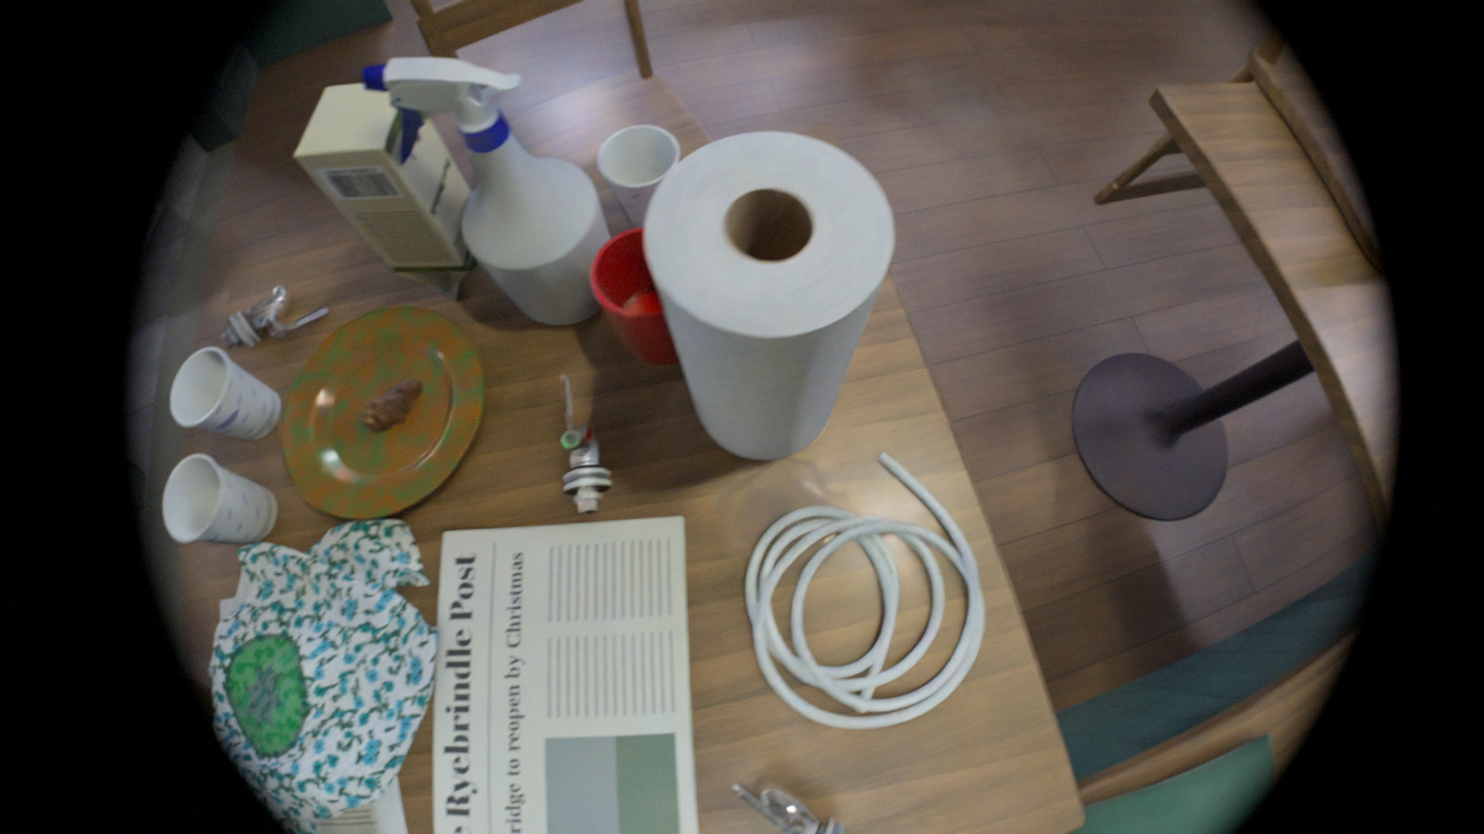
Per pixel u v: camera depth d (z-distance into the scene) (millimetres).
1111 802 587
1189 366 1315
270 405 467
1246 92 647
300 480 440
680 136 966
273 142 1576
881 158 1525
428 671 393
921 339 1333
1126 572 1145
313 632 400
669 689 401
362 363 491
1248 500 1197
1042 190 1496
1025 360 1316
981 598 424
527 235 403
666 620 418
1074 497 1202
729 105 1592
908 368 499
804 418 383
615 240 431
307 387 471
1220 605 1116
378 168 351
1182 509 1179
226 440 470
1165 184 1029
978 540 447
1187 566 1147
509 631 413
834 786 385
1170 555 1156
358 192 370
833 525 435
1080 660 1084
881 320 515
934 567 432
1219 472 1208
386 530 438
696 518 452
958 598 431
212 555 432
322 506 432
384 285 527
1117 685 1065
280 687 372
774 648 408
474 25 803
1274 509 1189
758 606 414
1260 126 624
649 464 467
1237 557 1152
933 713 402
